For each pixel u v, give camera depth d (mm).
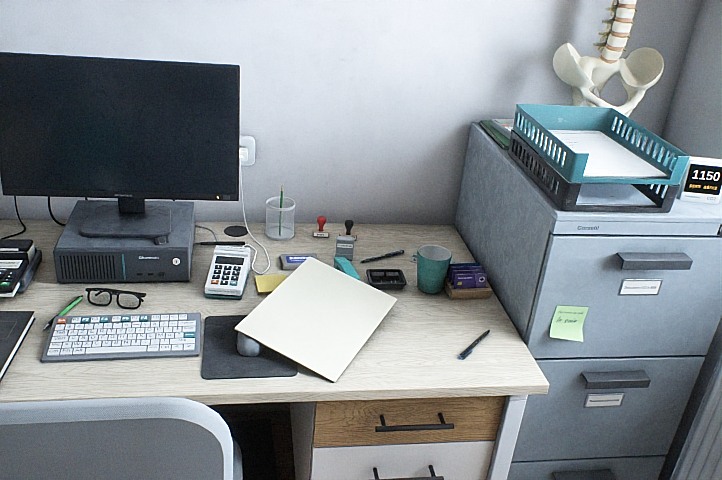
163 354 1377
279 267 1744
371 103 1881
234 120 1576
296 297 1529
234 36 1746
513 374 1427
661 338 1587
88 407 855
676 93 1985
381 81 1856
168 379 1322
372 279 1711
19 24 1661
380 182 1996
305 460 1610
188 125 1566
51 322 1440
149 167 1592
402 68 1847
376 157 1957
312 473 1490
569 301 1498
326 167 1950
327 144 1918
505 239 1667
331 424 1432
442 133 1952
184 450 909
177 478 938
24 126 1519
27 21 1661
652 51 1802
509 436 1502
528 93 1933
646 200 1479
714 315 1578
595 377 1587
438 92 1893
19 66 1470
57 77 1489
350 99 1867
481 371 1427
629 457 1768
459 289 1678
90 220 1665
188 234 1666
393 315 1589
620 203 1451
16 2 1638
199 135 1578
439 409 1456
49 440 861
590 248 1440
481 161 1841
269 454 2067
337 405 1410
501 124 1828
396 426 1409
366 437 1463
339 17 1761
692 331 1591
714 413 1647
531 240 1515
